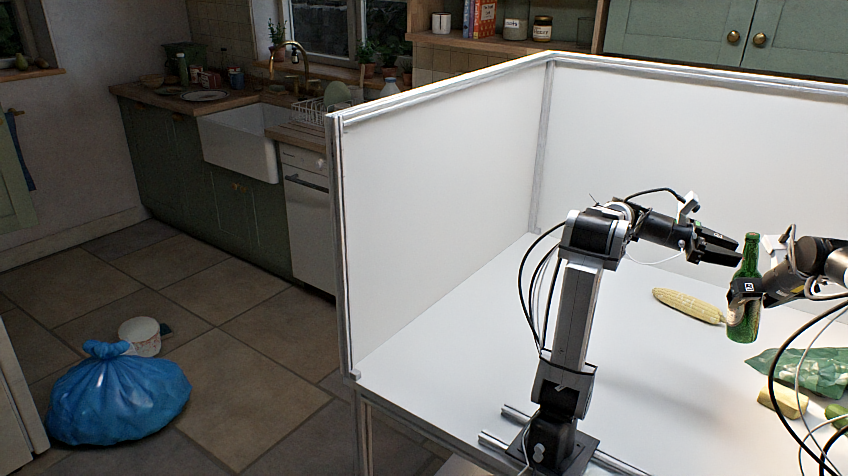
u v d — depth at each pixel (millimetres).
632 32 1890
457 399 1182
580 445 1038
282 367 2585
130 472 2063
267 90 3370
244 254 3434
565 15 2285
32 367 2560
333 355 2665
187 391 2308
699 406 1174
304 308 3004
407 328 1398
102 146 3562
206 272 3317
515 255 1736
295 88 3291
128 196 3788
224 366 2585
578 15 2255
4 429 1948
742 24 1694
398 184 1215
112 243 3617
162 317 2913
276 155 2811
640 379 1245
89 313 2937
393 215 1232
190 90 3409
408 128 1188
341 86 2828
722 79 1388
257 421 2291
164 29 3667
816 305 1465
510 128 1568
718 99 1426
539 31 2254
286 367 2590
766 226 1467
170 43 3681
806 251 899
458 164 1395
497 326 1411
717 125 1449
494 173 1566
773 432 1114
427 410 1153
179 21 3732
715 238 1106
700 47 1781
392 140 1155
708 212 1539
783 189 1414
